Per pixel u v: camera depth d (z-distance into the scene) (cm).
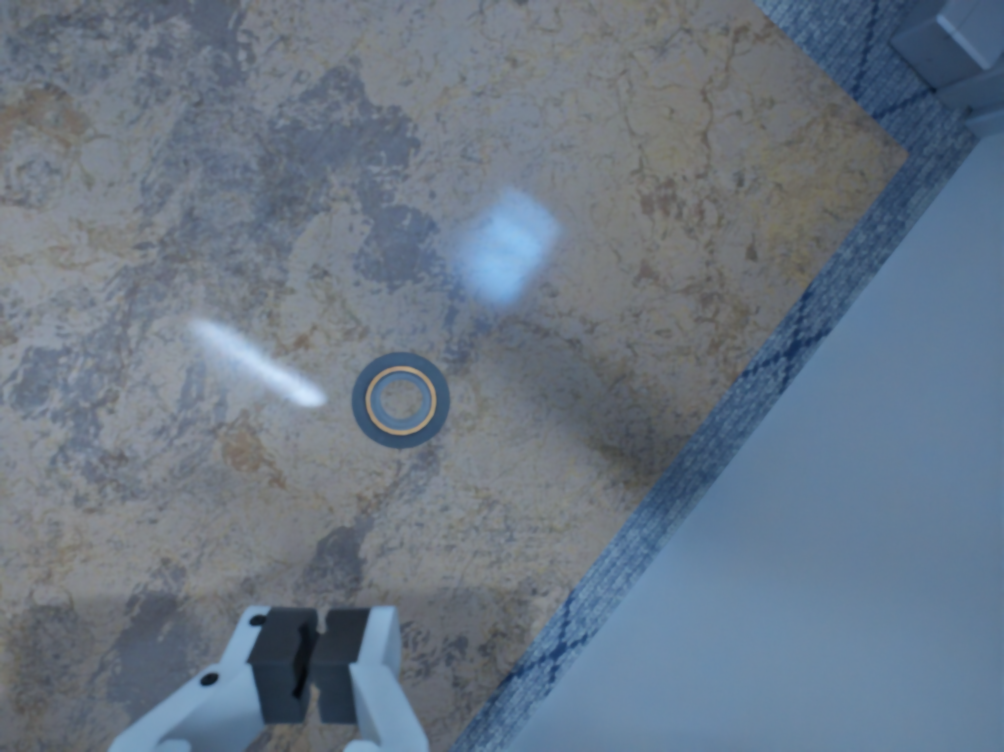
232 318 24.3
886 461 20.7
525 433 26.4
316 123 23.8
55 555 24.6
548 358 26.1
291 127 23.7
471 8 24.0
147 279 23.8
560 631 27.9
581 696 26.1
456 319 25.4
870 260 27.6
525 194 25.1
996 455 17.6
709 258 26.4
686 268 26.3
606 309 26.1
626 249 25.9
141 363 24.1
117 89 22.8
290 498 25.5
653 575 27.2
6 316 23.3
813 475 23.0
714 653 21.6
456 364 25.6
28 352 23.6
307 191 24.1
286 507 25.5
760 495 24.8
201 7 22.9
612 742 23.0
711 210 26.2
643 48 25.0
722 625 22.1
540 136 24.9
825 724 16.8
